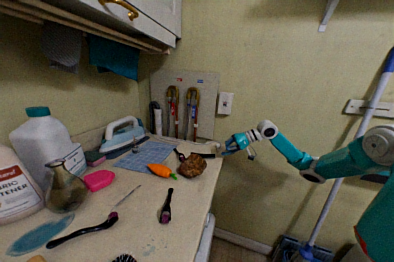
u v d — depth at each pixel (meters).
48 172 0.413
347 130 0.658
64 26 0.399
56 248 0.301
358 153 0.378
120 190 0.463
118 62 0.595
